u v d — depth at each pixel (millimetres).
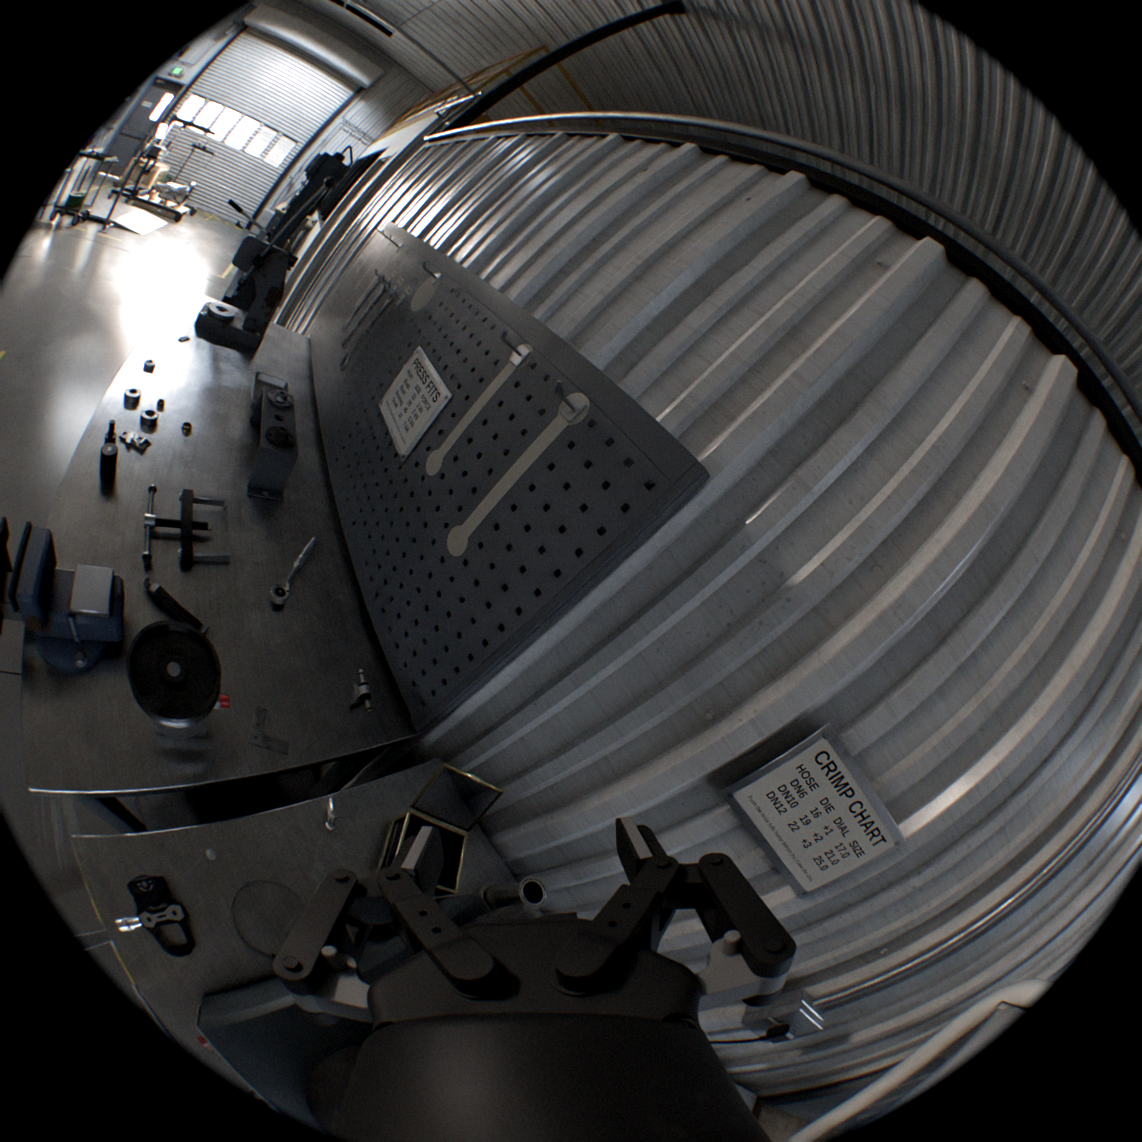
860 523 340
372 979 158
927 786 259
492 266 687
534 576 468
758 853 341
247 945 133
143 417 390
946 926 163
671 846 394
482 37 1551
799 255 385
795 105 1177
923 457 304
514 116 3534
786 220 393
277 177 3164
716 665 403
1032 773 173
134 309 1033
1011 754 193
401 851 111
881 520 328
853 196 318
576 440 459
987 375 252
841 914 262
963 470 282
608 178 572
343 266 1317
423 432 615
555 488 466
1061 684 170
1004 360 234
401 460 640
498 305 569
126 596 270
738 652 393
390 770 677
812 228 368
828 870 278
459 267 659
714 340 445
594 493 439
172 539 387
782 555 387
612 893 425
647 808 424
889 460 331
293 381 951
